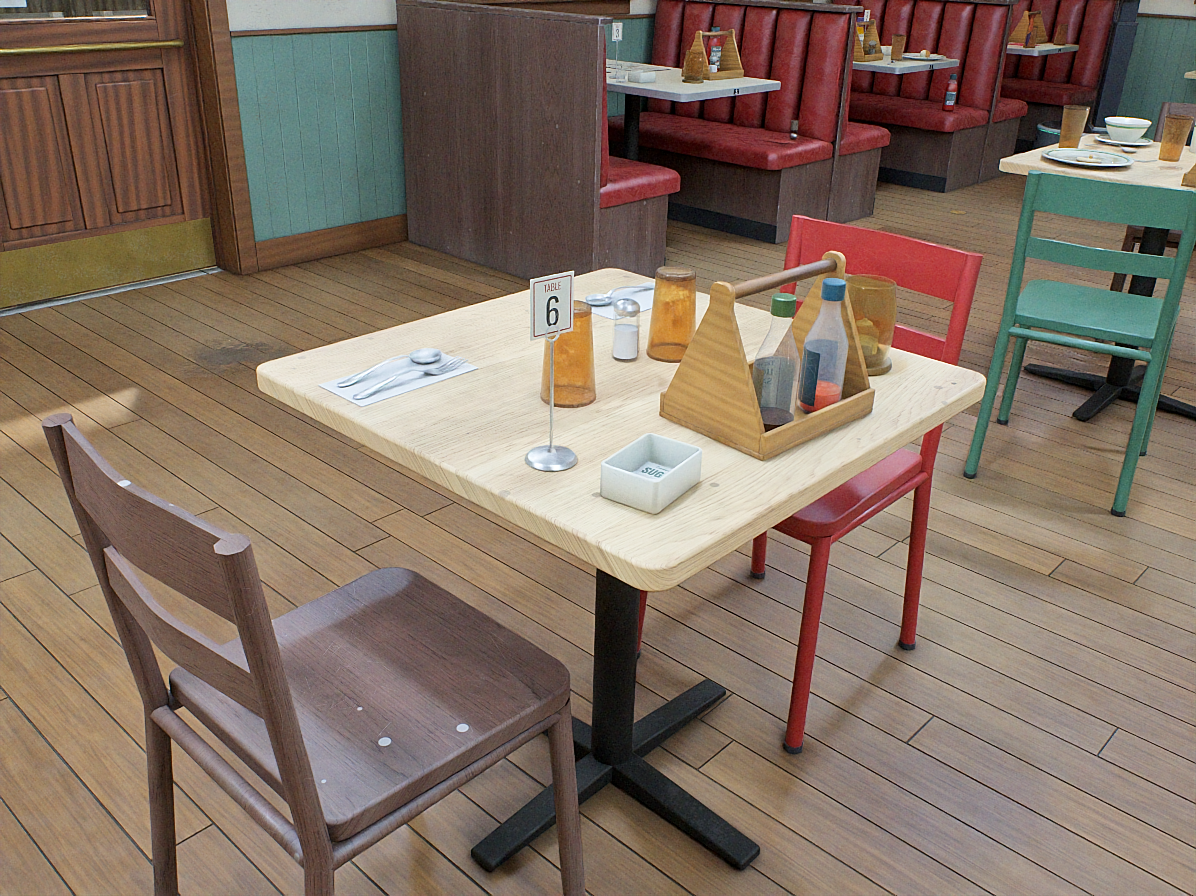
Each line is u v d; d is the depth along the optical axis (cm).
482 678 134.1
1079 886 164.9
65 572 235.9
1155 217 244.8
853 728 196.6
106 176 402.8
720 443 131.0
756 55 526.3
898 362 158.2
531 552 249.3
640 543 108.8
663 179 432.6
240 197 427.8
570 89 396.9
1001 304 434.0
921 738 194.7
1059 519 271.2
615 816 175.2
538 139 416.3
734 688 206.2
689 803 173.7
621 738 177.4
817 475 123.9
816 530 173.4
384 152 473.0
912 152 632.5
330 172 456.0
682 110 562.5
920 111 615.7
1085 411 329.1
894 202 600.7
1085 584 243.7
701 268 468.9
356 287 429.5
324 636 141.1
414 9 442.6
